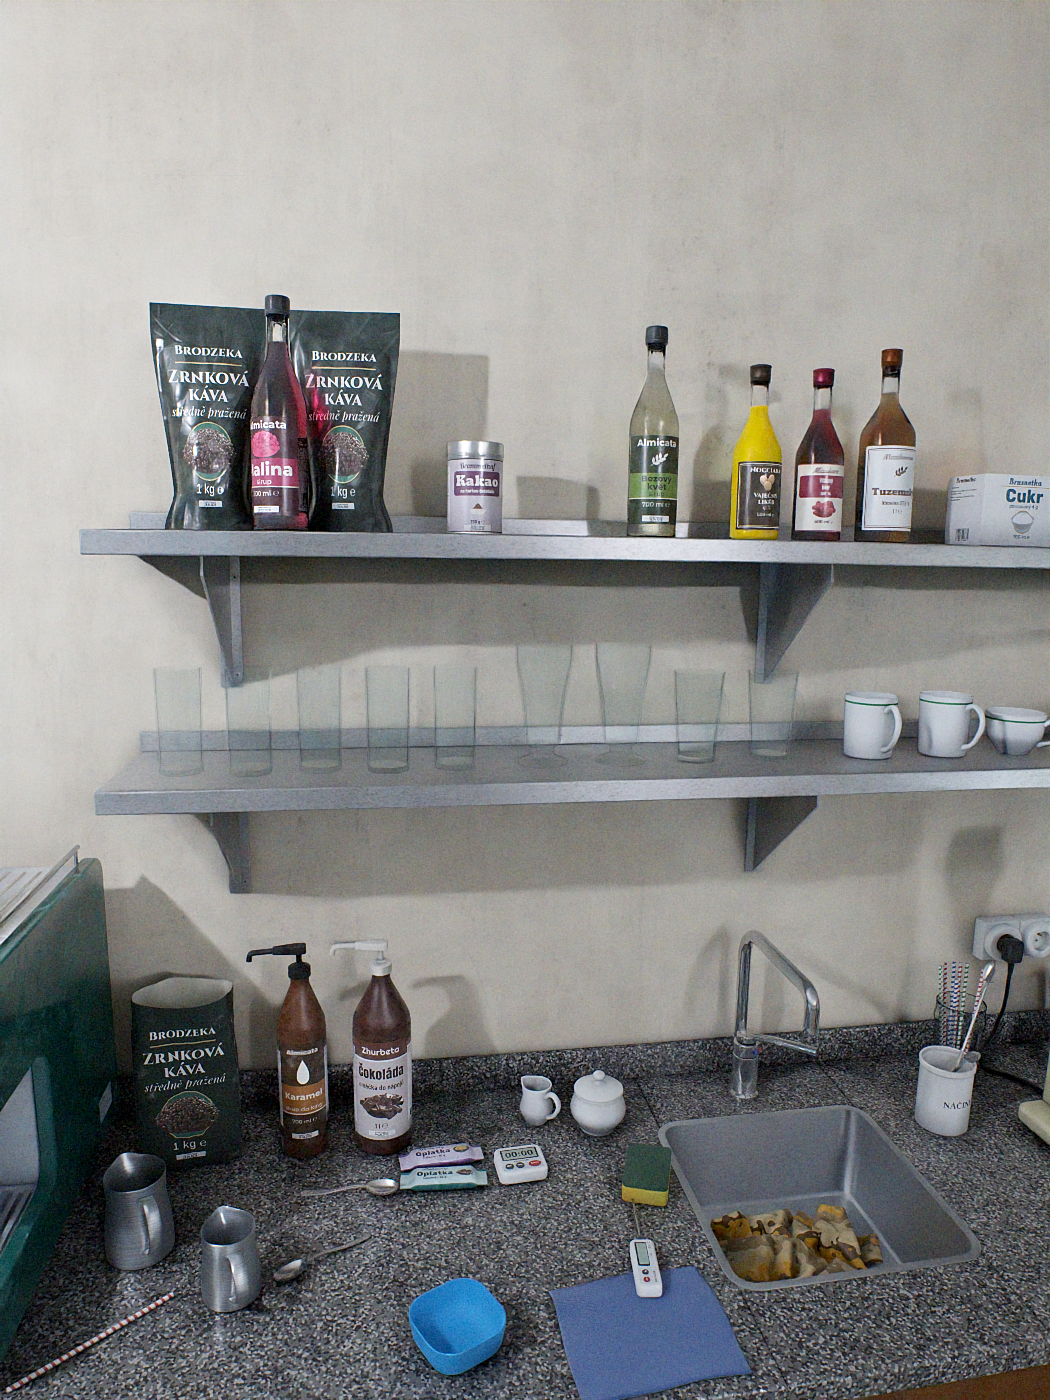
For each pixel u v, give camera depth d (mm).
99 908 1336
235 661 1404
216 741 1416
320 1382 990
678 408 1456
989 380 1532
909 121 1444
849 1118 1519
